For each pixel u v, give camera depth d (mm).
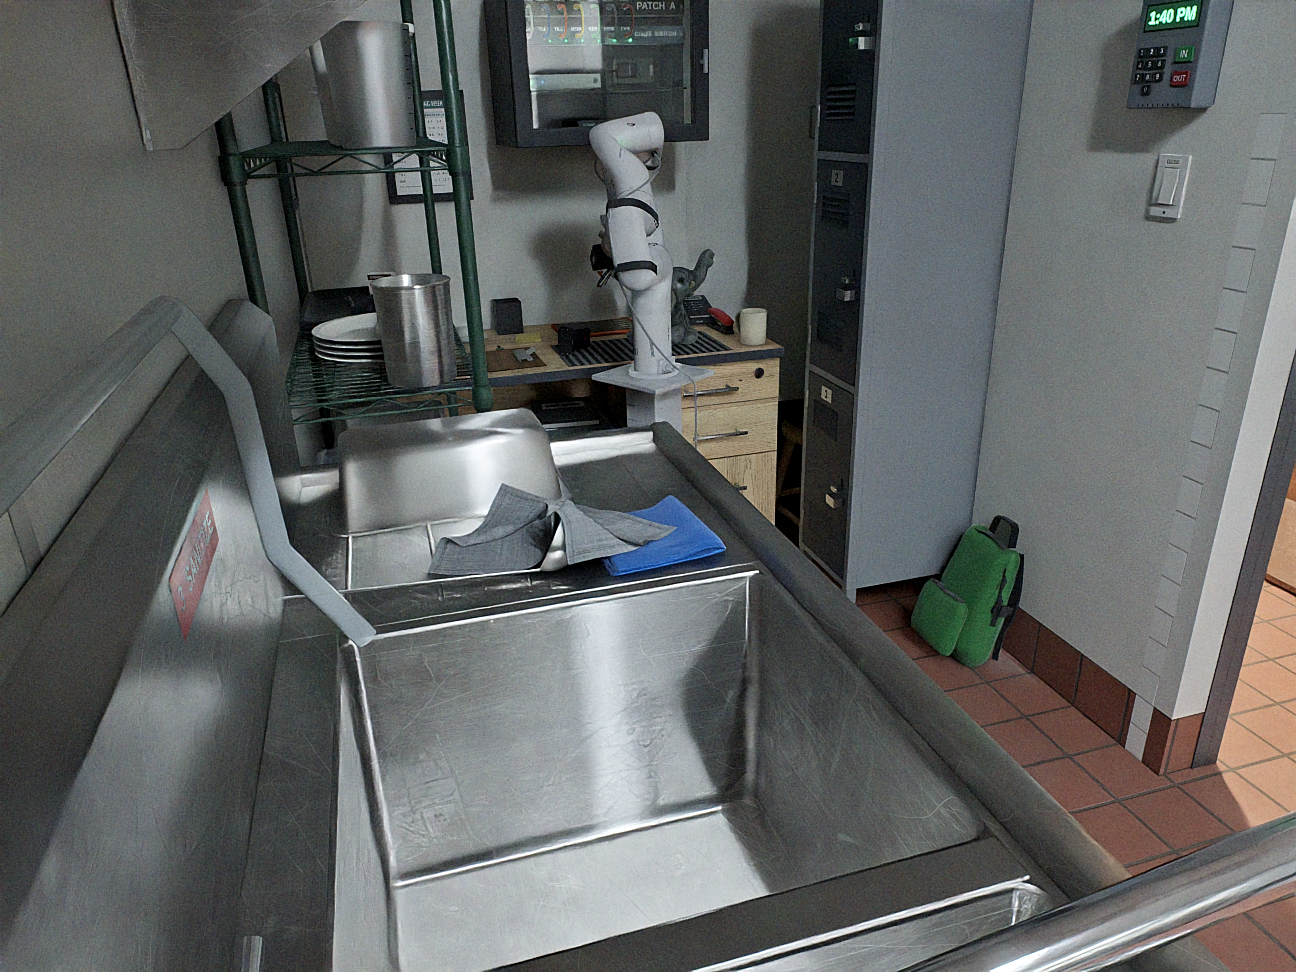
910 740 765
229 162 1304
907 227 2155
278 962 579
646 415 2270
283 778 742
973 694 2295
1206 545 1796
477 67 2678
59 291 610
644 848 1101
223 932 576
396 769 1004
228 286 1285
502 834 1079
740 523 1135
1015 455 2321
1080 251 2012
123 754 443
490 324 2962
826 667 901
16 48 594
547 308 2997
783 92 2962
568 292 2998
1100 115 1905
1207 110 1664
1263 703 2229
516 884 1055
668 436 1426
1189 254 1743
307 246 2721
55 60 669
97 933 383
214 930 557
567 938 985
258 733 771
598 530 1064
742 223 3083
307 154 1341
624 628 1023
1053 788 1974
